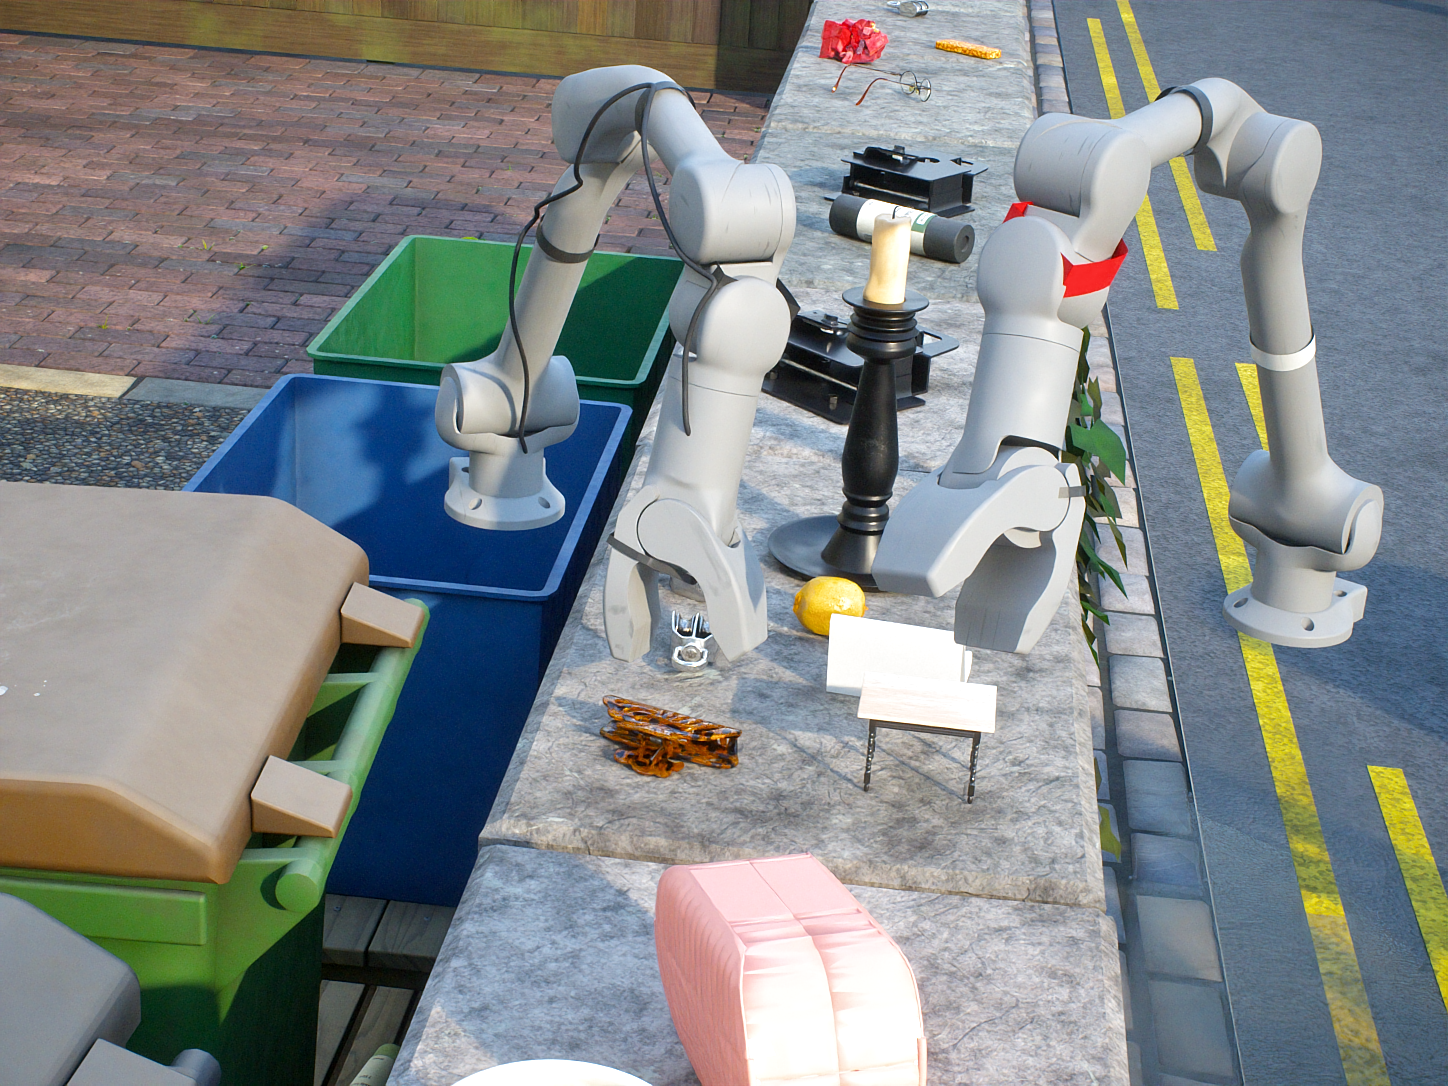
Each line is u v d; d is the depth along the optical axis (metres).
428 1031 1.378
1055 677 1.884
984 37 4.528
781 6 8.493
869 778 1.678
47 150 7.199
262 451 2.618
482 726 2.254
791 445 2.349
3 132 7.378
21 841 1.446
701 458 1.648
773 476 2.258
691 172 1.618
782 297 1.639
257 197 6.847
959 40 4.482
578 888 1.536
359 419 2.732
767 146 3.557
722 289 1.622
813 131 3.701
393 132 7.714
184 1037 1.524
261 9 8.671
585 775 1.680
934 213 3.221
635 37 8.586
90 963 1.298
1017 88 4.096
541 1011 1.403
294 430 2.741
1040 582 1.560
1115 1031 1.429
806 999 1.159
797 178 3.380
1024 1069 1.381
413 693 2.249
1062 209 1.570
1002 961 1.487
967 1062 1.383
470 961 1.449
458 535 2.770
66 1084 1.222
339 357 2.796
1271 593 1.980
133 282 6.006
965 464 1.564
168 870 1.449
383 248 6.433
